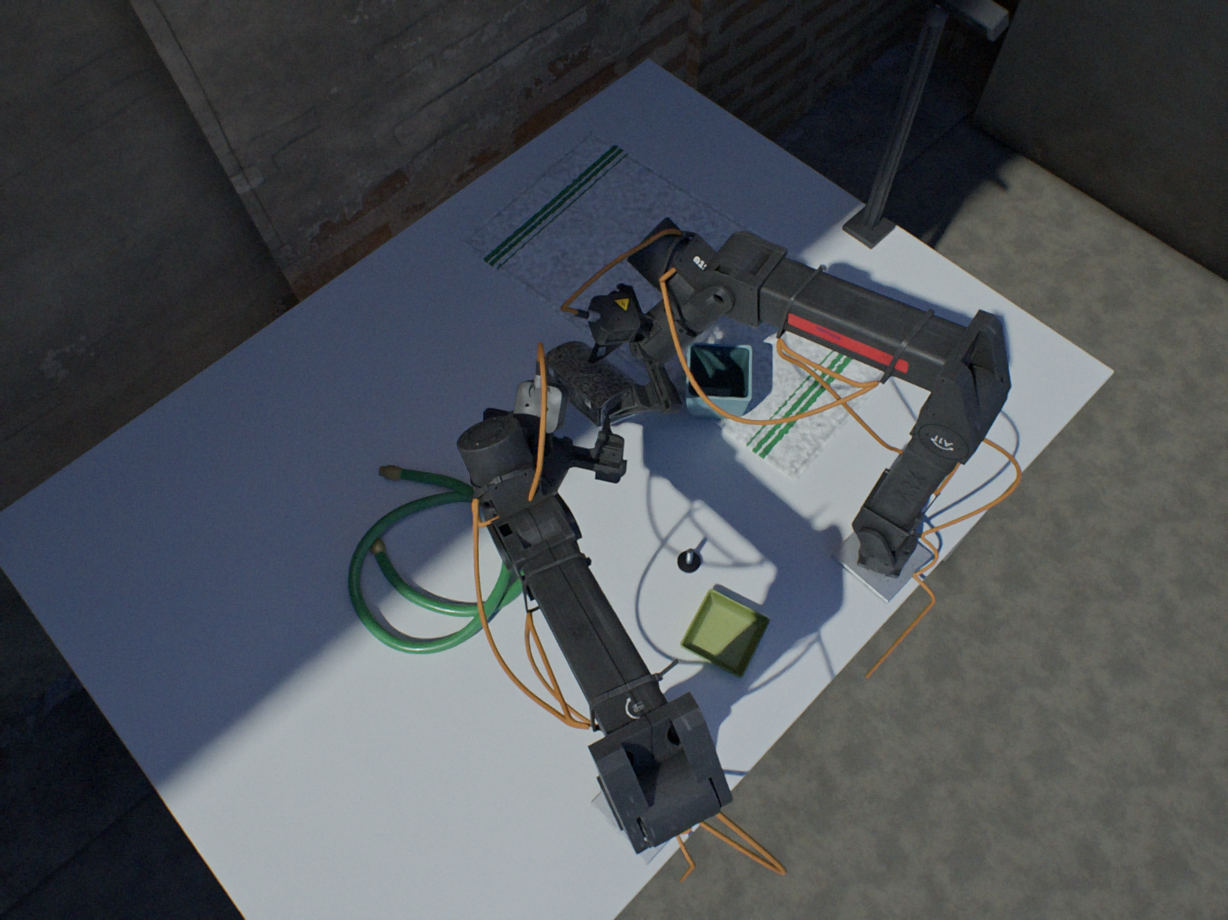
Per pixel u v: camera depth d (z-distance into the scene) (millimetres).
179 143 1272
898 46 2672
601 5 1577
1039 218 2373
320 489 1253
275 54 1208
